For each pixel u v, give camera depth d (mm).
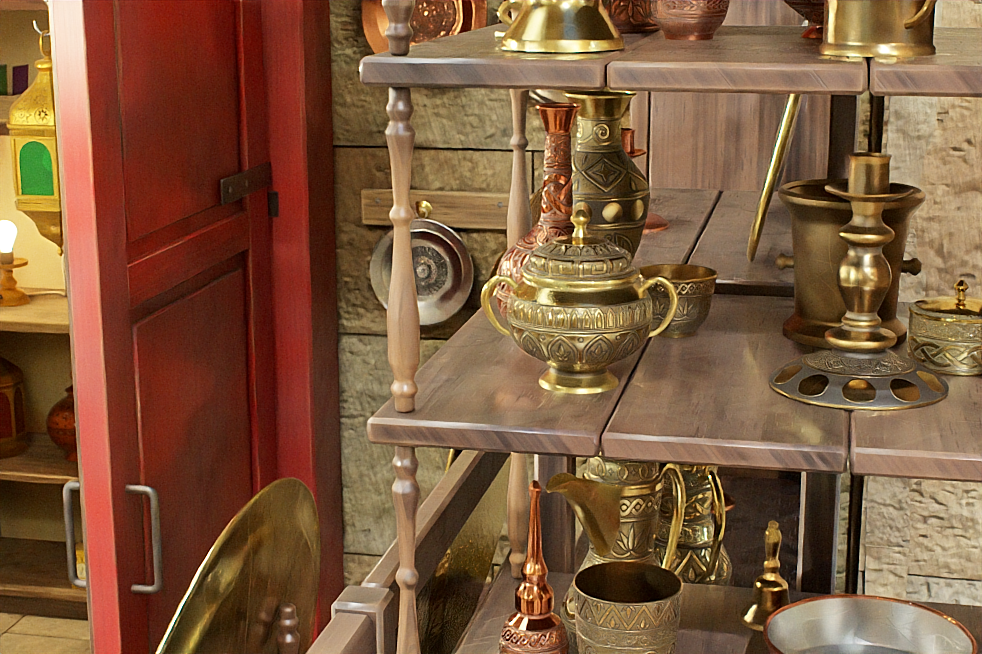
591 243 1088
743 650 1335
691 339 1249
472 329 1281
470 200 2687
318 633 2788
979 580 1975
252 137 2515
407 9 992
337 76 2706
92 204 1992
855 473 986
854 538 2377
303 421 2699
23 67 4546
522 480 1459
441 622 1716
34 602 4521
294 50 2554
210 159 2368
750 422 1035
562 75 966
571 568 1536
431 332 2780
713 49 1059
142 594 2189
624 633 1098
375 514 2877
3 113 4386
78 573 4502
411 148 1016
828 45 1008
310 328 2662
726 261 1498
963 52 1024
